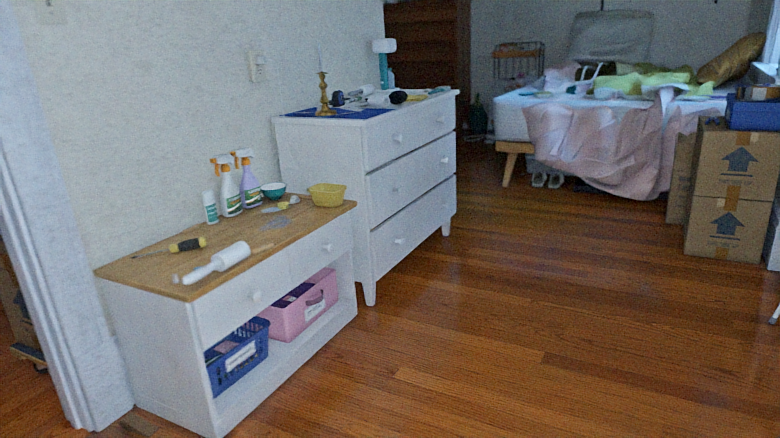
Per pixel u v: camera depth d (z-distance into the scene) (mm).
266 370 1649
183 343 1376
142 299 1402
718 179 2276
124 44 1484
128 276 1396
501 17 5218
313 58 2261
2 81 1212
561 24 4972
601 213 3033
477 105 5390
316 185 1920
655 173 3003
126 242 1566
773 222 2245
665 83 2993
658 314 1974
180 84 1669
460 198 3442
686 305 2024
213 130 1813
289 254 1625
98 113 1441
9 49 1217
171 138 1663
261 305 1536
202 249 1549
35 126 1285
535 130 3305
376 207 1999
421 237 2421
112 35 1450
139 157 1570
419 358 1792
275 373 1666
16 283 1610
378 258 2065
